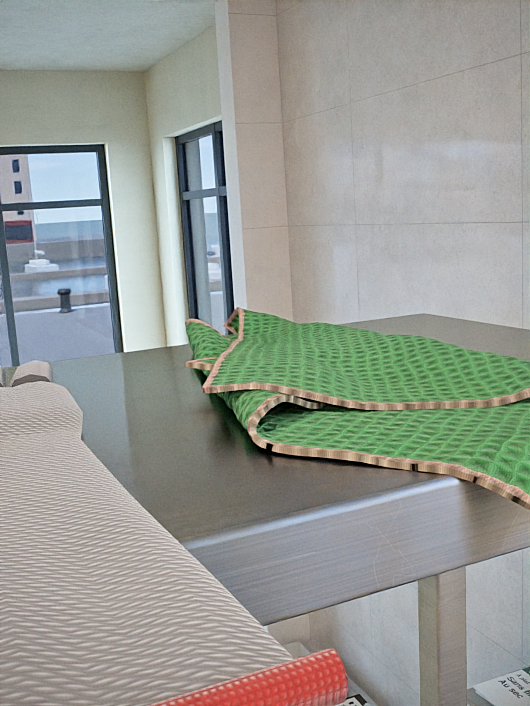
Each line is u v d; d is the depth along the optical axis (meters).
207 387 0.346
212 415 0.367
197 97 5.235
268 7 2.219
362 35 1.848
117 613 0.177
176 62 5.523
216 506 0.252
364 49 1.848
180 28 4.875
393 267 1.856
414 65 1.682
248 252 2.296
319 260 2.187
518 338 0.517
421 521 0.262
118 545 0.209
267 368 0.381
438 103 1.625
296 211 2.276
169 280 6.323
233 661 0.154
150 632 0.166
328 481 0.269
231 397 0.354
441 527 0.266
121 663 0.156
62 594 0.184
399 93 1.744
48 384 0.400
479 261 1.572
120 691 0.147
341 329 0.495
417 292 1.780
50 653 0.158
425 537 0.264
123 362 0.516
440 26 1.587
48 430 0.323
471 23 1.502
